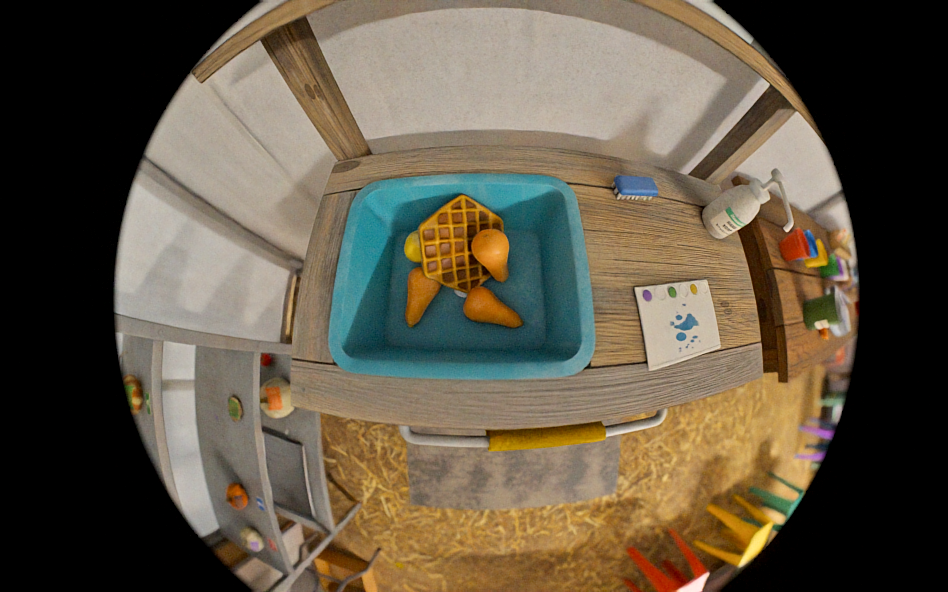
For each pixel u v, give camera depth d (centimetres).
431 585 77.2
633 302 35.0
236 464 40.5
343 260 36.1
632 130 44.7
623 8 17.6
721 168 37.1
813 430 69.5
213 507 33.4
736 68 18.2
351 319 36.3
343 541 82.8
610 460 97.2
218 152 35.9
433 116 45.0
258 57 18.8
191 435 40.3
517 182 39.5
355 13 18.8
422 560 82.7
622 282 35.8
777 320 34.1
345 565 71.5
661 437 99.3
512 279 50.2
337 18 18.6
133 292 24.0
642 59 26.4
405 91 37.6
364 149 44.3
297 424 73.7
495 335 47.5
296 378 31.8
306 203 71.4
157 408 16.4
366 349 38.5
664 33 19.3
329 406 31.0
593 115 43.0
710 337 32.9
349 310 35.9
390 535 86.5
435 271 42.5
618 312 34.7
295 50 16.7
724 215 32.7
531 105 42.5
